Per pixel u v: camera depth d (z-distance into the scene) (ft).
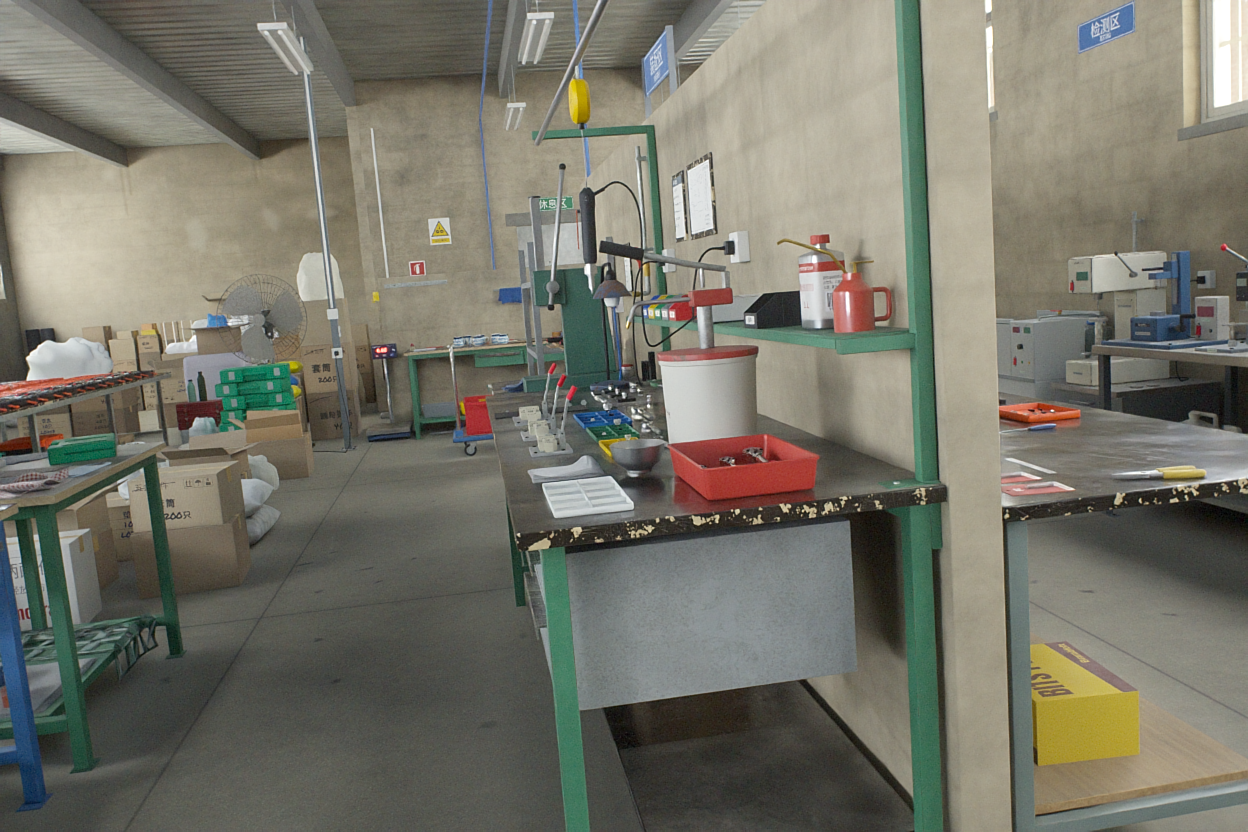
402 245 38.642
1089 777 6.622
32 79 33.673
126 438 29.905
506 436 9.145
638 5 30.548
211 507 15.118
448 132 38.444
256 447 24.581
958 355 5.659
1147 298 16.530
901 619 6.586
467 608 13.346
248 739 9.746
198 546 15.131
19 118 36.230
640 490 6.272
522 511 5.932
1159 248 17.220
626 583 5.875
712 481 5.776
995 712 5.949
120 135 44.676
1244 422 15.689
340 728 9.837
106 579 15.942
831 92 6.896
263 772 9.016
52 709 9.496
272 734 9.819
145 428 39.795
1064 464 6.836
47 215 47.683
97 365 36.218
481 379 32.595
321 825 8.007
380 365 39.014
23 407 22.184
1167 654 10.038
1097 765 6.768
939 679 6.101
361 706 10.340
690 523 5.519
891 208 6.129
